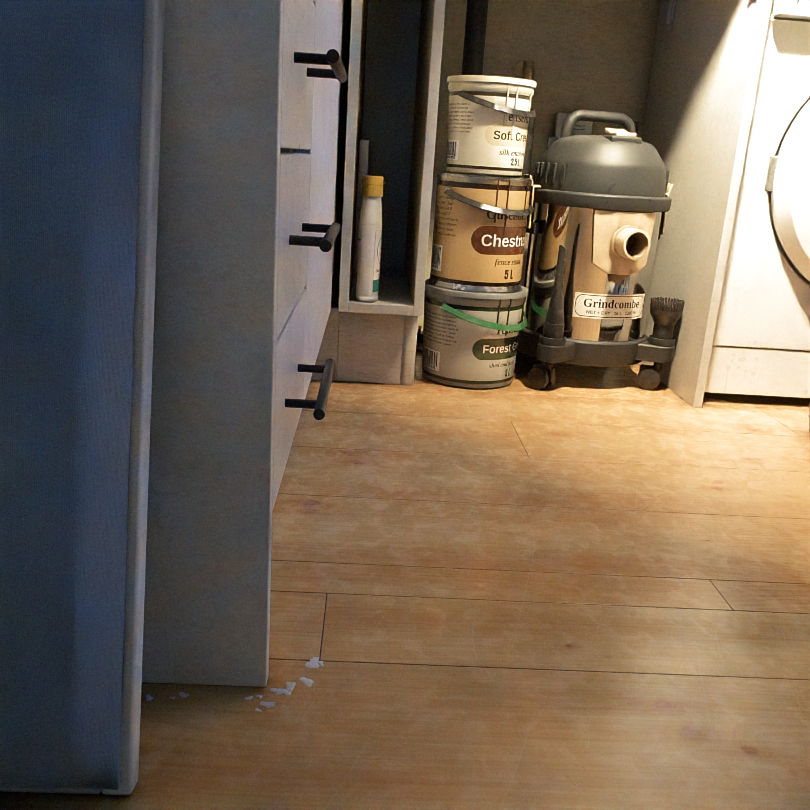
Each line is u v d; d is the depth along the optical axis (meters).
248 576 0.687
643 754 0.667
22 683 0.517
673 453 1.388
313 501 1.103
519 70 2.025
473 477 1.224
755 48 1.483
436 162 2.085
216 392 0.642
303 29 0.738
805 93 1.546
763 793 0.633
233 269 0.616
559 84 2.042
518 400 1.636
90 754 0.552
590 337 1.715
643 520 1.113
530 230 1.741
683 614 0.882
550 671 0.767
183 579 0.686
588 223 1.656
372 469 1.229
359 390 1.631
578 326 1.713
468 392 1.669
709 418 1.602
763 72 1.533
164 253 0.611
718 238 1.589
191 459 0.657
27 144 0.487
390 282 1.875
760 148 1.572
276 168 0.597
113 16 0.518
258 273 0.617
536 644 0.809
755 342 1.678
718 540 1.068
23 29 0.489
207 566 0.683
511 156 1.597
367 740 0.661
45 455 0.507
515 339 1.709
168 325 0.626
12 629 0.510
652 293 1.942
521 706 0.715
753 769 0.658
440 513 1.092
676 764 0.658
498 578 0.932
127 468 0.559
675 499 1.192
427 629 0.822
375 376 1.685
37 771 0.538
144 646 0.703
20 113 0.485
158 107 0.558
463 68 1.804
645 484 1.242
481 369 1.679
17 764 0.531
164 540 0.676
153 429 0.649
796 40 1.520
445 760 0.645
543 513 1.114
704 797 0.625
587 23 2.004
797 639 0.849
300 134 0.763
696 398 1.665
